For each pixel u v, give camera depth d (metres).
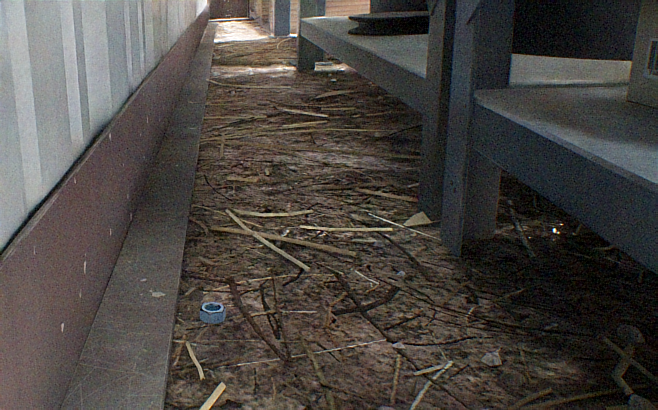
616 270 0.386
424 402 0.280
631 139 0.282
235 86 1.175
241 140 0.767
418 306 0.361
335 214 0.509
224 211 0.529
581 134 0.295
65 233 0.299
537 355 0.307
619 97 0.373
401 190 0.552
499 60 0.413
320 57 1.396
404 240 0.452
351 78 1.182
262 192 0.572
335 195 0.553
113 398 0.288
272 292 0.387
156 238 0.469
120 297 0.382
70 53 0.352
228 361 0.319
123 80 0.520
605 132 0.296
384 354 0.317
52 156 0.302
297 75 1.261
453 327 0.338
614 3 0.510
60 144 0.317
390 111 0.855
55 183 0.307
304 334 0.339
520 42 0.579
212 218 0.515
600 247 0.410
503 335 0.327
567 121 0.321
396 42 0.734
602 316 0.337
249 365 0.315
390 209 0.513
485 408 0.273
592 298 0.356
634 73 0.353
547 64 0.514
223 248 0.455
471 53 0.386
